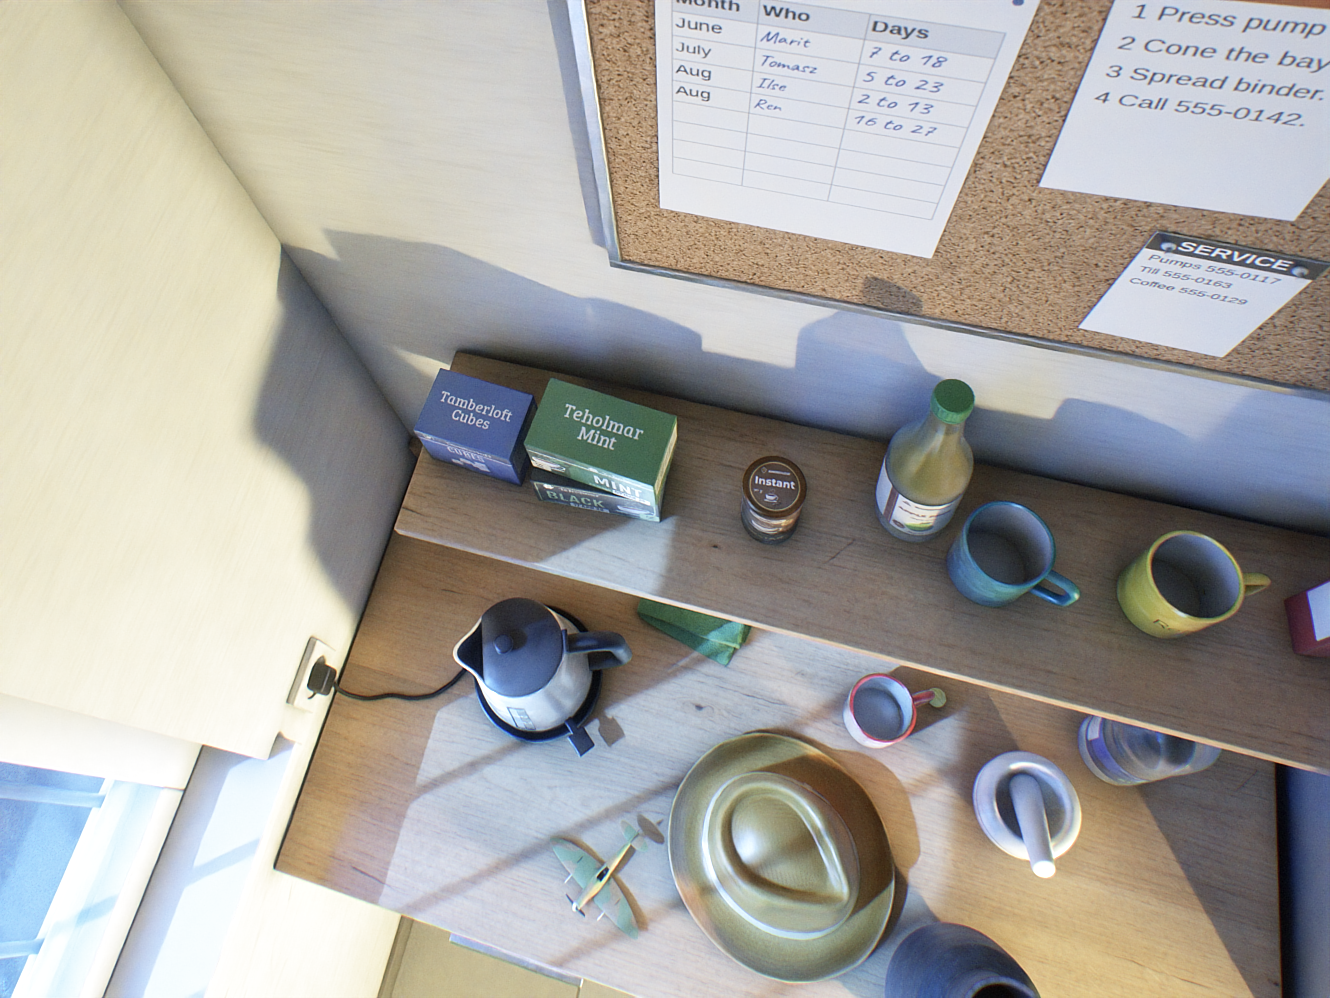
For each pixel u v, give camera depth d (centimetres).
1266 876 130.5
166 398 100.1
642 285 101.0
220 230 103.9
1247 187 64.8
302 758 147.6
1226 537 107.1
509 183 91.3
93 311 87.7
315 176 100.1
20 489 83.1
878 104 67.5
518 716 138.4
